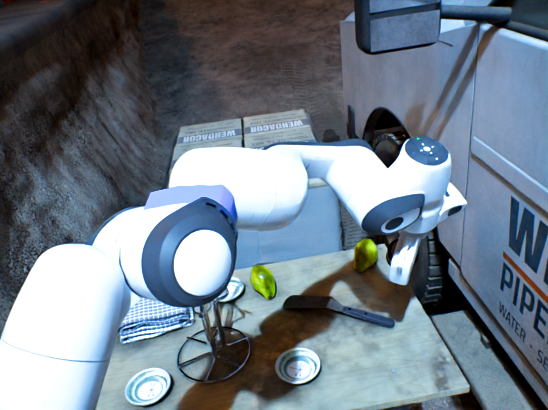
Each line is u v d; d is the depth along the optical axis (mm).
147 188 3431
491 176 1296
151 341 1198
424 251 1921
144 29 6166
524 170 1141
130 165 3450
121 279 526
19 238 1949
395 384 1003
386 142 2176
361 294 1252
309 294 1276
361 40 1142
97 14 4382
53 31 3004
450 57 1422
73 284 484
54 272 486
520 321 1275
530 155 1108
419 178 770
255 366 1089
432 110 1612
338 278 1318
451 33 1391
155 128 4302
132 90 4358
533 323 1215
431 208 841
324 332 1153
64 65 3084
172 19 6320
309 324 1182
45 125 2488
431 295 2004
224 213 584
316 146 799
